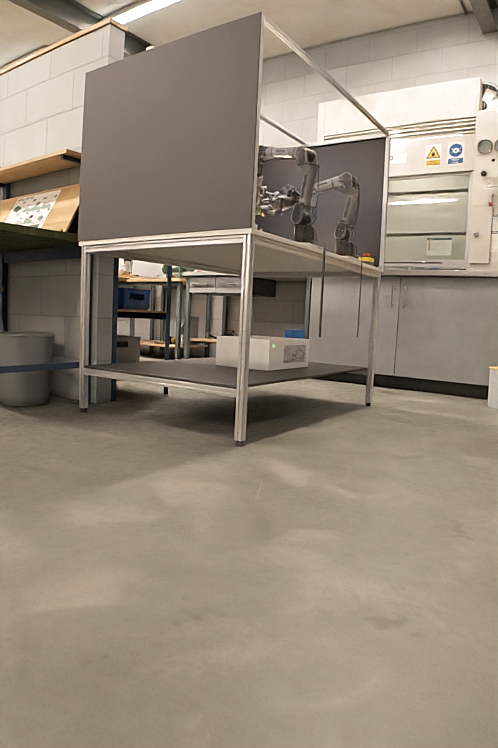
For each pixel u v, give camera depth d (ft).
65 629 2.503
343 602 2.913
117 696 2.061
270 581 3.130
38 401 8.461
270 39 15.438
